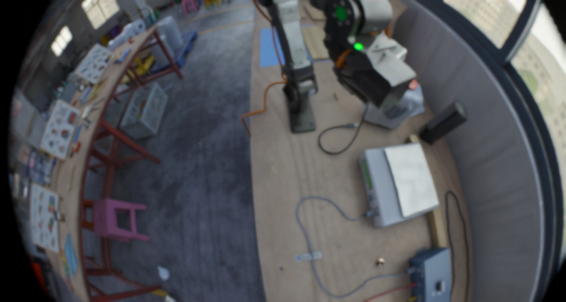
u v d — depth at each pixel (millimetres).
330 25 185
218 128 1477
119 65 839
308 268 372
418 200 367
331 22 180
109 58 898
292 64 387
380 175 405
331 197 447
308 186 460
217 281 962
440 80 501
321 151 501
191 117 1540
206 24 2474
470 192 412
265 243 400
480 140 362
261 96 589
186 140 1433
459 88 416
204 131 1468
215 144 1412
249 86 1679
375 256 377
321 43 703
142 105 1516
